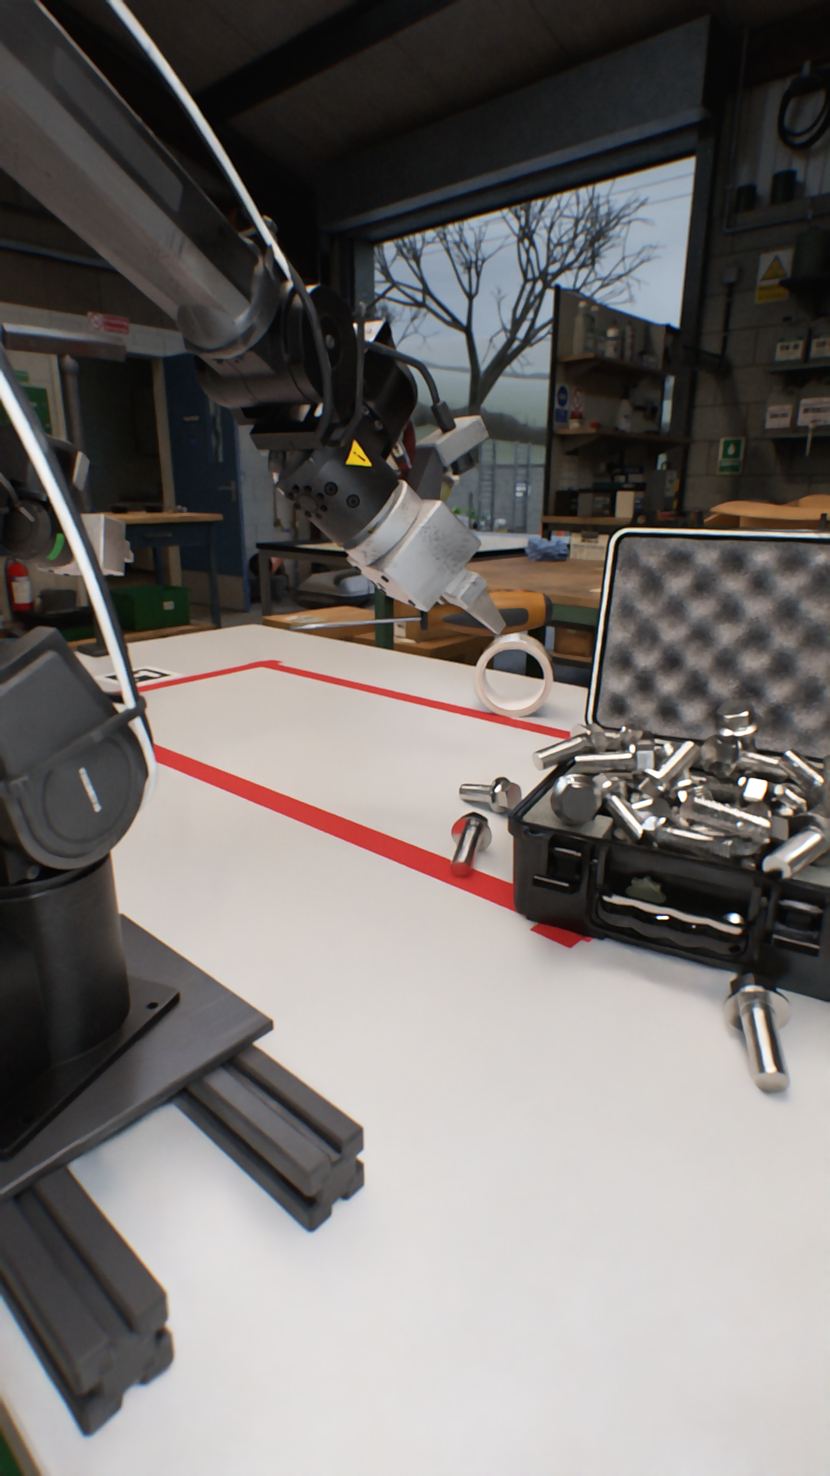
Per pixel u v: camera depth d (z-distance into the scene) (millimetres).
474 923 491
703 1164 317
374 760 781
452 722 908
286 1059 374
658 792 499
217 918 496
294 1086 317
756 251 4779
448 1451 223
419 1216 294
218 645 1336
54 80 256
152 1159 319
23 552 719
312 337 384
